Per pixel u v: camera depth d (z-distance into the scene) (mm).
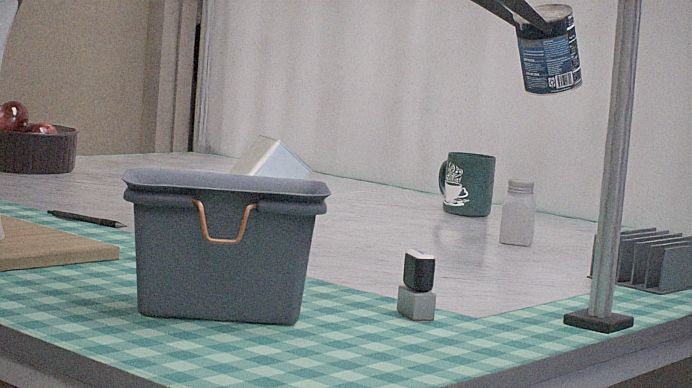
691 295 1664
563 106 2324
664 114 2197
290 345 1265
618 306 1564
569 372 1332
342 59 2652
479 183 2217
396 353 1265
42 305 1341
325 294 1514
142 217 1308
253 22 2815
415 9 2527
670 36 2180
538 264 1814
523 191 1958
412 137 2550
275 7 2768
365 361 1226
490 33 2418
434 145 2512
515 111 2397
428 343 1315
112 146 4046
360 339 1311
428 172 2525
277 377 1148
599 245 1433
